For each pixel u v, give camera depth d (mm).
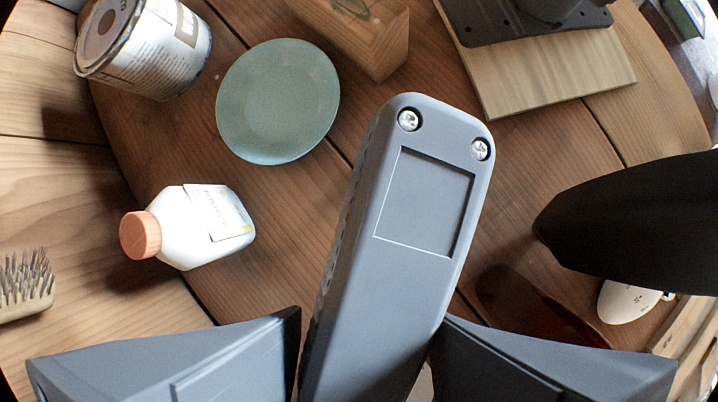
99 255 213
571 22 223
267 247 284
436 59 260
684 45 923
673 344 211
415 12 260
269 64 271
